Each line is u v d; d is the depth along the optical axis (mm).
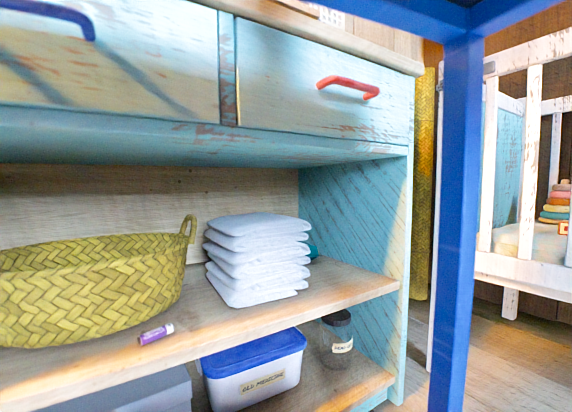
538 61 506
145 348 364
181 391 460
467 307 303
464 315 302
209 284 611
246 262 494
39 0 218
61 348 362
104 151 435
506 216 928
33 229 588
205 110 339
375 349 688
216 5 335
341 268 714
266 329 429
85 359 338
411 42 1275
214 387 514
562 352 803
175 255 467
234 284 496
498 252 632
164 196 732
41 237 597
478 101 280
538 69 510
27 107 252
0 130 262
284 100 398
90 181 640
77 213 631
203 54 332
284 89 397
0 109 241
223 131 357
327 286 587
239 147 427
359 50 458
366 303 708
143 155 500
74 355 346
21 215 575
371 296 561
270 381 564
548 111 894
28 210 581
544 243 568
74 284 347
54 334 351
